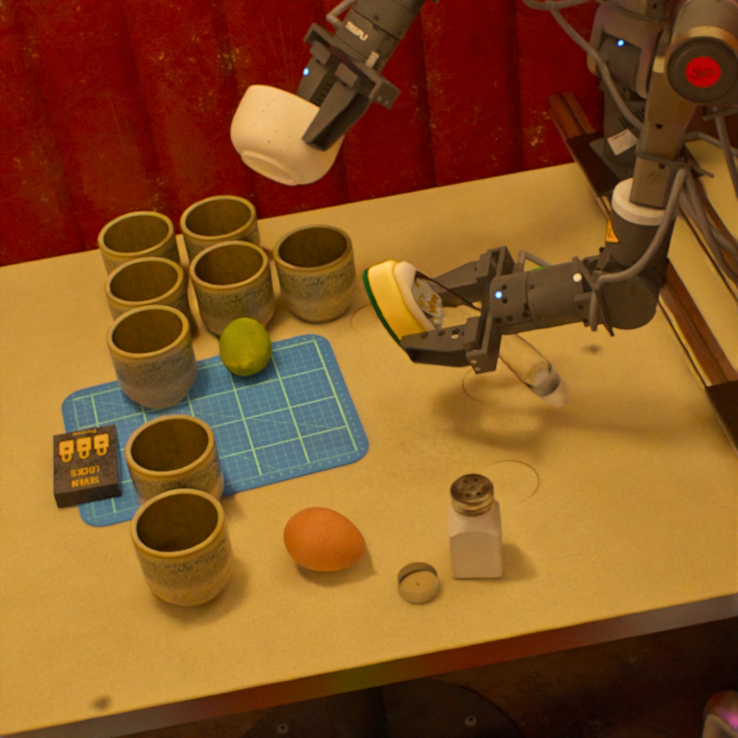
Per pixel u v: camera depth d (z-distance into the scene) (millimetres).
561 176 1898
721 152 1898
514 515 1487
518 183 1898
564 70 2290
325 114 1514
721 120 1357
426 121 2325
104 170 2283
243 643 1408
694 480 1495
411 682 2292
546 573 1429
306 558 1430
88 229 2356
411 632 1395
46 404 1689
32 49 2156
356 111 1515
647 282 1395
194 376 1650
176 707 1375
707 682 2245
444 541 1473
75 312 1806
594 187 1809
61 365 1736
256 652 1398
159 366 1603
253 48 2192
